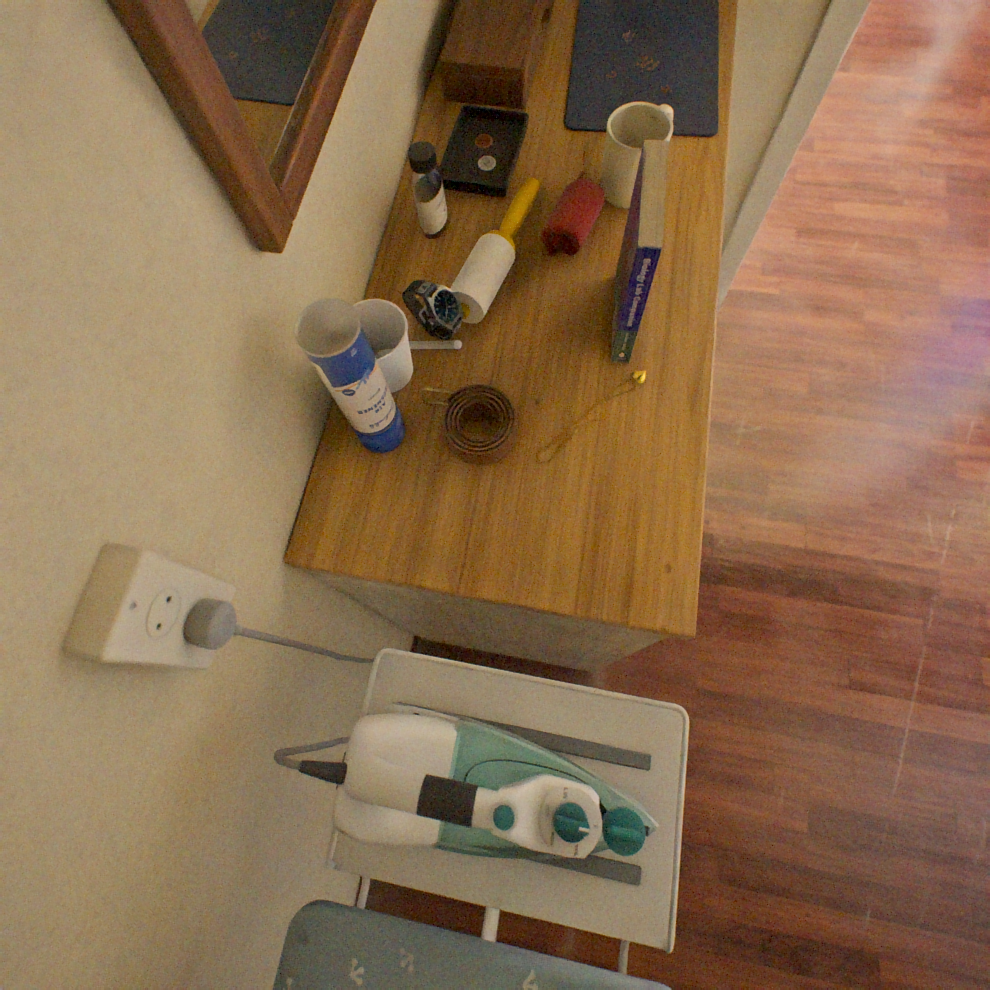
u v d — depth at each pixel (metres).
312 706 0.830
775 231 1.873
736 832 1.318
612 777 0.604
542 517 0.660
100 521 0.389
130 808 0.465
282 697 0.723
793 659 1.435
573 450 0.686
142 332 0.400
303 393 0.653
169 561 0.418
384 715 0.534
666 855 0.578
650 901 0.566
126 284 0.380
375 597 0.841
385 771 0.483
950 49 2.100
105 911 0.454
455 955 0.545
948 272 1.785
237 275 0.497
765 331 1.751
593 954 1.257
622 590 0.627
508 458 0.687
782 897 1.272
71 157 0.327
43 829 0.381
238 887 0.682
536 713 0.629
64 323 0.339
